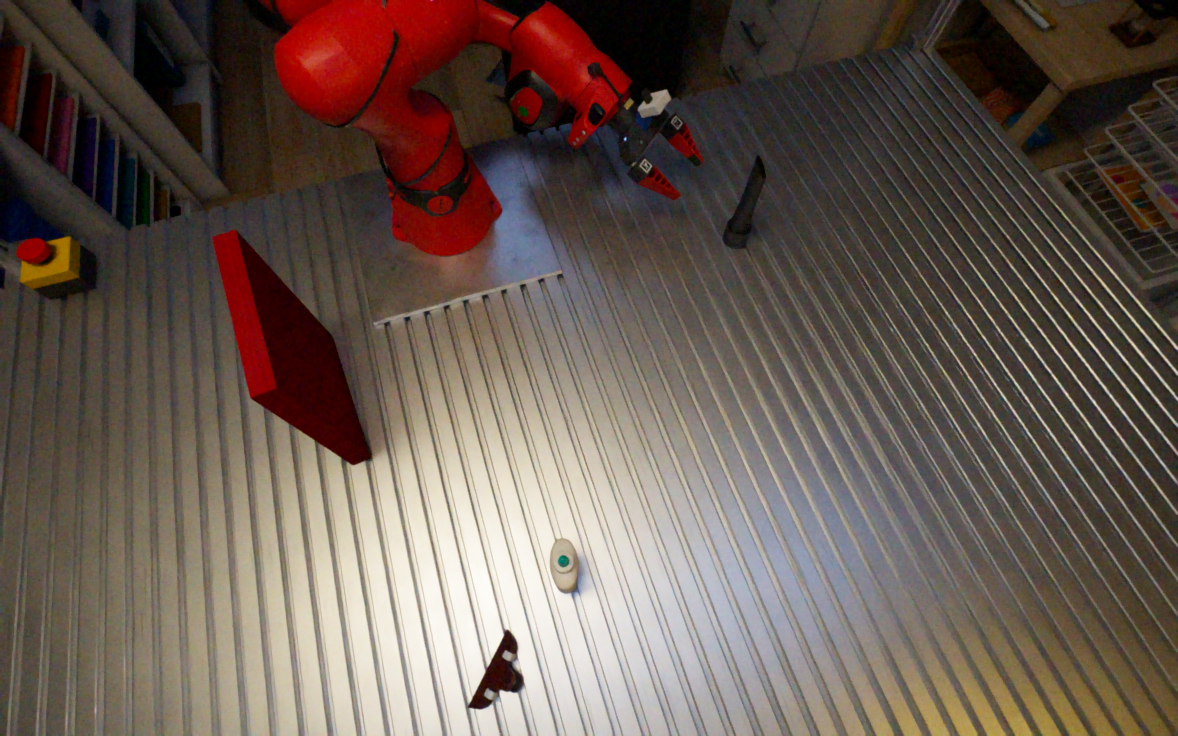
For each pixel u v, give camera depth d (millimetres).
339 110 630
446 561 751
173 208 1884
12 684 684
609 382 863
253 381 567
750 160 1068
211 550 751
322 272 935
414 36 639
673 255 965
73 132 1459
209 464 799
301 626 716
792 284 944
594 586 742
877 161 1064
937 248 988
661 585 744
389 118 680
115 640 705
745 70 2073
